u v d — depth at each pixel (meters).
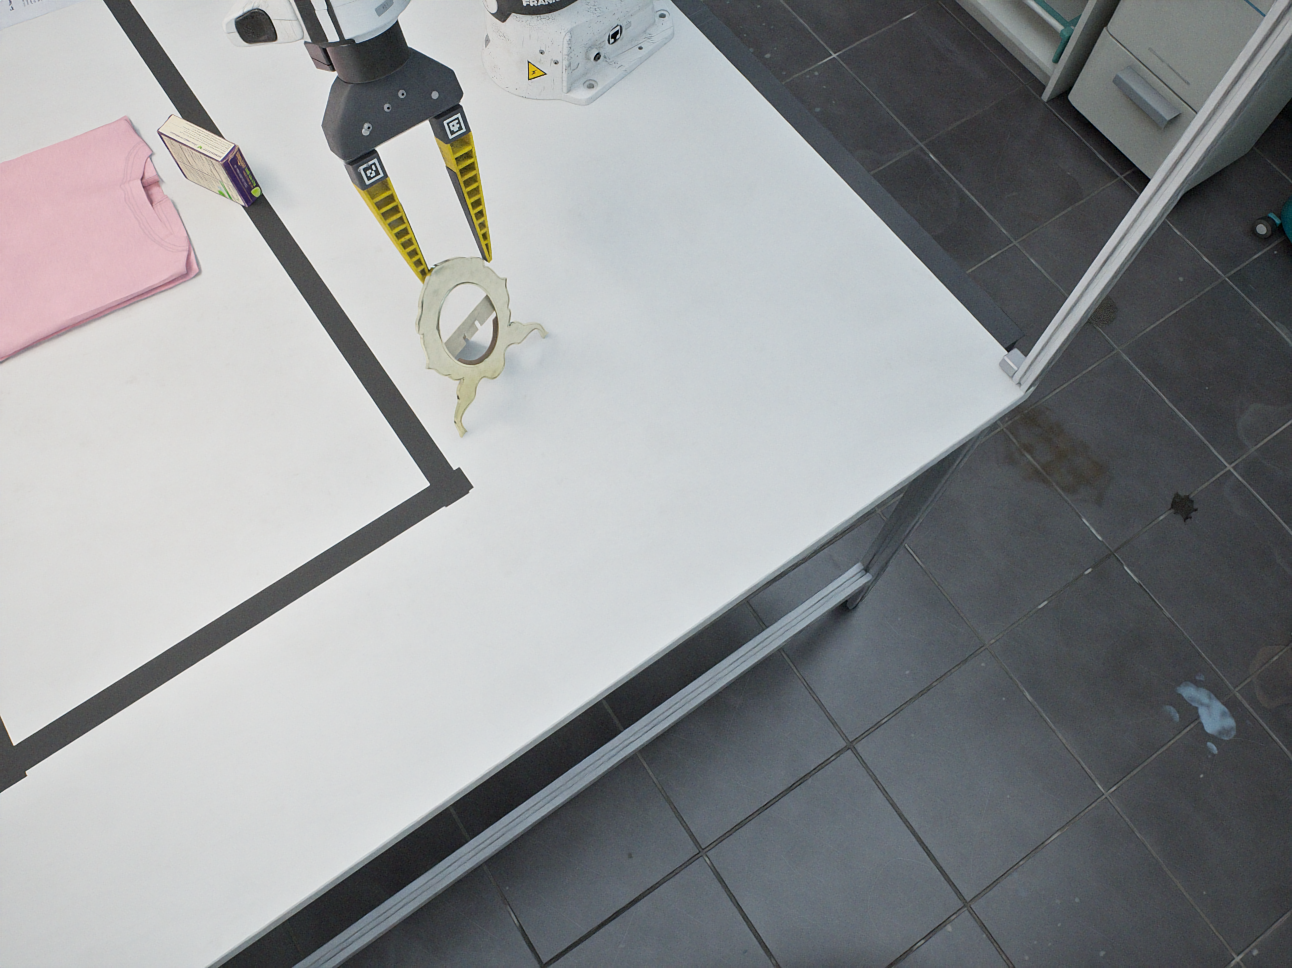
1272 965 1.544
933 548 1.798
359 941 1.355
